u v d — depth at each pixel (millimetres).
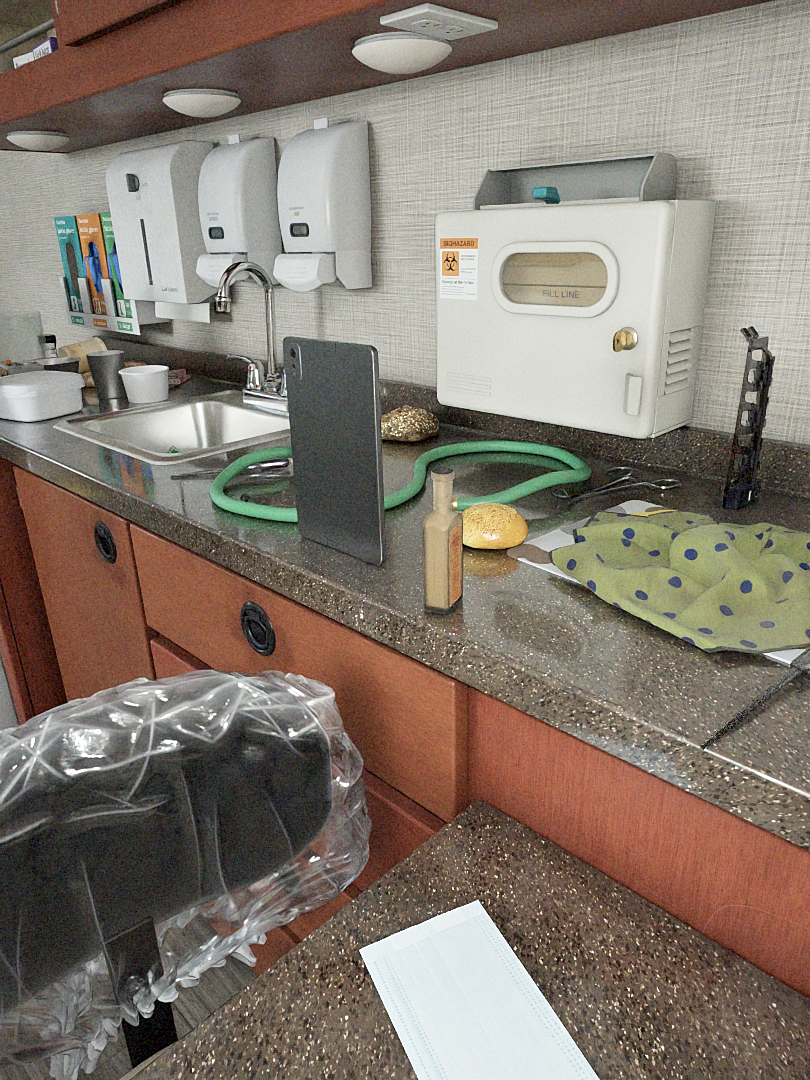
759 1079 448
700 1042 470
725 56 822
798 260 829
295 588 741
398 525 827
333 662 751
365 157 1209
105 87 1132
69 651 1361
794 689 517
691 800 518
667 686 524
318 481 754
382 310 1298
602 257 853
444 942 537
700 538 667
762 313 871
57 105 1254
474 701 648
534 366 967
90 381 1650
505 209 935
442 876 596
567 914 560
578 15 809
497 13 793
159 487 976
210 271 1421
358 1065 462
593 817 589
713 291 902
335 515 750
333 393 698
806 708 496
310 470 758
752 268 864
